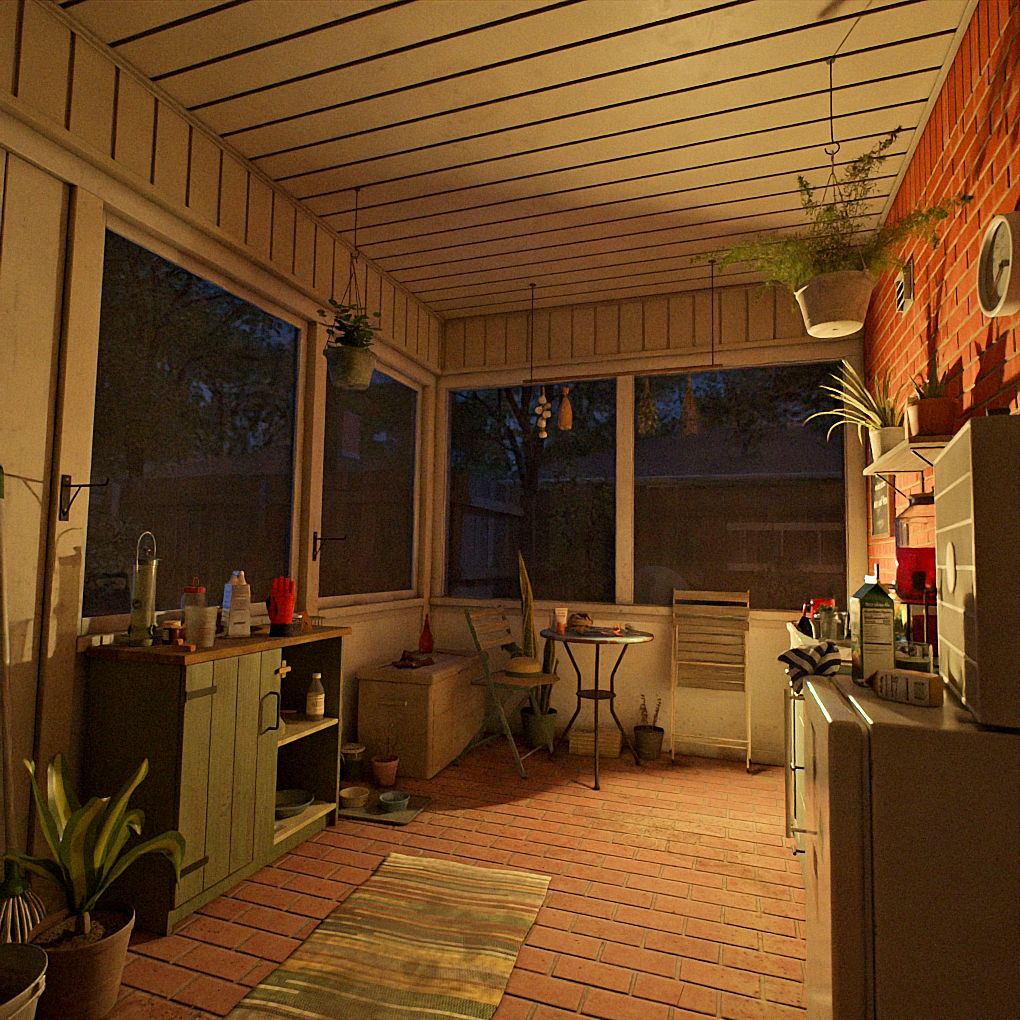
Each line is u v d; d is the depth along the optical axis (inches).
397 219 119.17
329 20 75.01
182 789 73.44
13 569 72.04
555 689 154.16
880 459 87.07
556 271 139.64
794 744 96.81
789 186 106.57
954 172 78.89
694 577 146.67
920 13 72.68
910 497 63.59
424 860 90.60
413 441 166.01
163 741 74.33
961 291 76.62
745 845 98.02
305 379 122.38
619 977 66.52
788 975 67.31
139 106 84.44
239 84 85.51
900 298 103.04
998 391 66.01
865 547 134.06
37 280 74.70
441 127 93.39
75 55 76.32
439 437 169.25
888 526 110.38
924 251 91.78
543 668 151.24
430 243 128.10
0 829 70.62
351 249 130.08
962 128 75.96
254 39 77.97
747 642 140.49
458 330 168.43
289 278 112.08
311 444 121.15
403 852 93.76
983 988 38.84
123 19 75.37
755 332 143.41
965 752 39.96
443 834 100.05
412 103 88.54
